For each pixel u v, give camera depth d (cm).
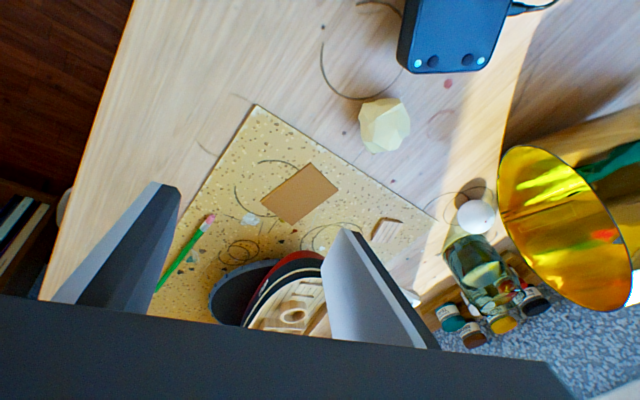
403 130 25.9
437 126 31.0
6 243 85.9
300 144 29.5
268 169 30.8
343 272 9.7
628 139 24.7
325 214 36.3
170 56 22.9
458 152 33.8
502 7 20.6
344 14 23.0
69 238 32.8
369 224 38.8
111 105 24.5
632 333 43.7
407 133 26.1
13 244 84.7
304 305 36.5
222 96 25.6
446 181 36.4
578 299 31.6
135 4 20.5
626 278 32.1
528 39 26.5
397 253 44.0
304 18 22.7
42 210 96.3
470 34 21.4
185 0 20.8
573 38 27.1
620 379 43.0
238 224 35.1
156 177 29.6
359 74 26.2
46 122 94.9
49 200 97.8
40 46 81.7
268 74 25.0
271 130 28.0
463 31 21.2
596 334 46.9
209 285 41.8
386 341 6.8
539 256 37.9
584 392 45.6
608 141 25.3
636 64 30.0
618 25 27.0
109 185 29.3
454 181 36.7
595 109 32.9
